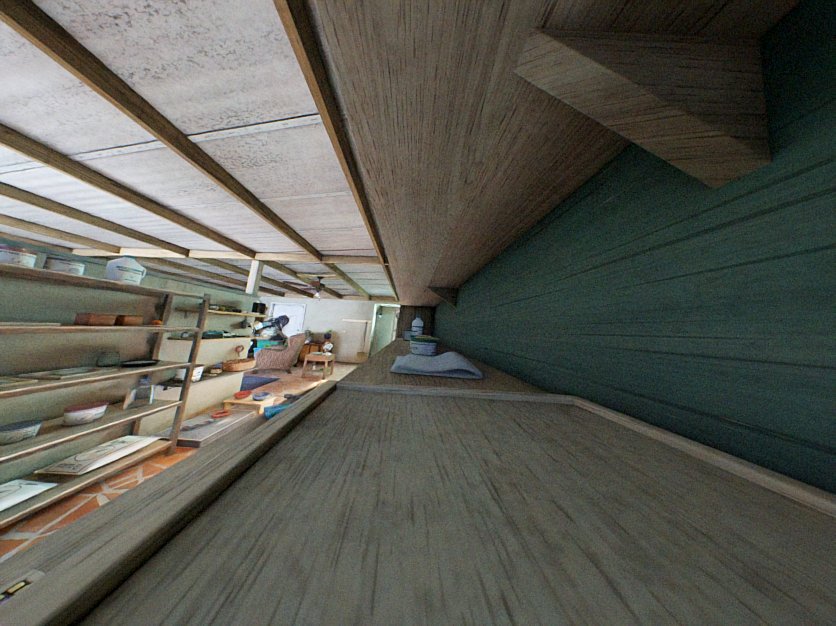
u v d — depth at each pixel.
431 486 0.059
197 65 0.697
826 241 0.076
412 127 0.152
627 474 0.071
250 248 2.385
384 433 0.087
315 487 0.056
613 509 0.056
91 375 1.086
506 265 0.342
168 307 1.598
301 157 1.063
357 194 1.200
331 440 0.079
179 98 0.803
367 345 5.673
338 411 0.106
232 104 0.817
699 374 0.105
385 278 3.620
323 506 0.051
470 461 0.072
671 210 0.124
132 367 1.292
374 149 0.173
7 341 0.991
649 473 0.073
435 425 0.098
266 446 0.070
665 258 0.125
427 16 0.098
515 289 0.302
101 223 1.792
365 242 2.096
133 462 1.257
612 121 0.109
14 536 0.889
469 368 0.244
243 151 1.040
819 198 0.078
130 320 1.259
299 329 5.780
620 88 0.098
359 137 0.163
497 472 0.068
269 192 1.353
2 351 0.982
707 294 0.105
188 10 0.573
